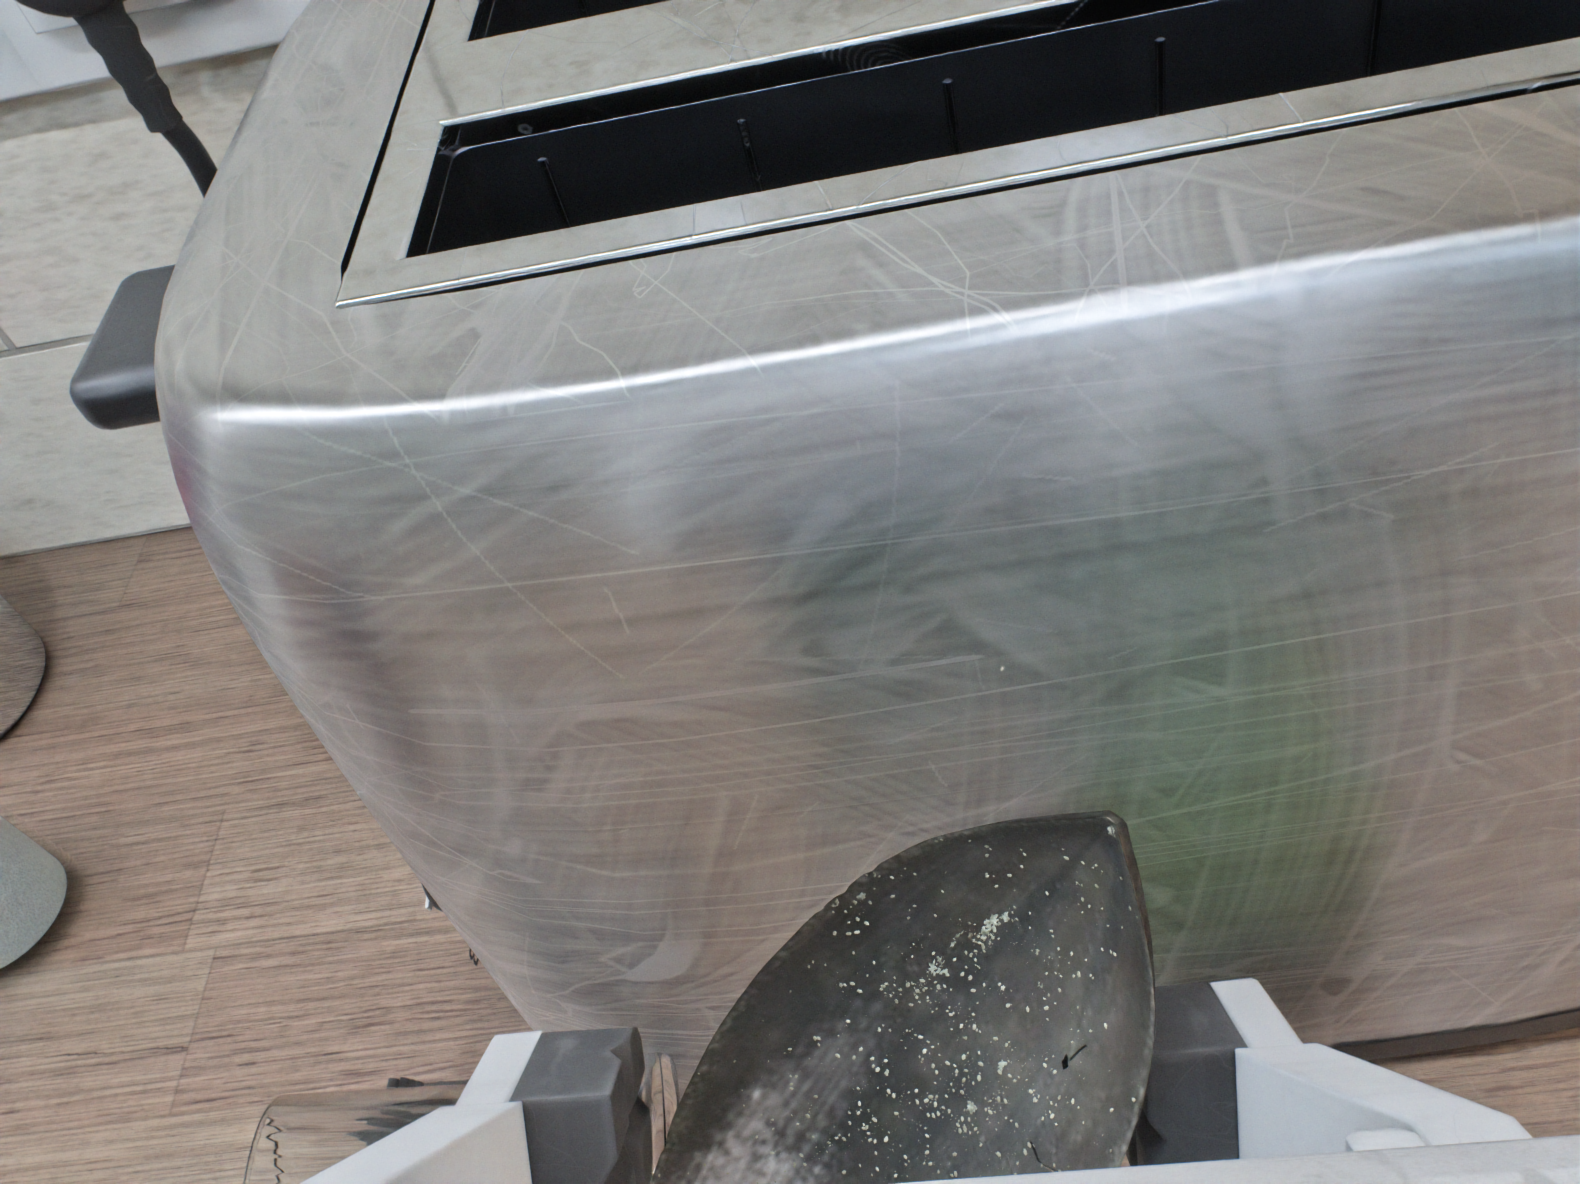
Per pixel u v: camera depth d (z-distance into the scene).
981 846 0.131
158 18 0.315
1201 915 0.219
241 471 0.161
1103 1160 0.124
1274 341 0.142
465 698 0.178
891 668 0.172
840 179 0.161
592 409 0.147
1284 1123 0.120
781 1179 0.144
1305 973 0.235
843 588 0.161
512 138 0.192
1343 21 0.184
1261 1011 0.131
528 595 0.163
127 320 0.225
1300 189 0.146
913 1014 0.139
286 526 0.163
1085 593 0.163
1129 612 0.166
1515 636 0.172
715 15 0.195
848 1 0.191
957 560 0.159
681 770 0.186
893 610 0.164
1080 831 0.124
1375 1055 0.263
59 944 0.349
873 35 0.183
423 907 0.336
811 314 0.147
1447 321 0.141
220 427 0.159
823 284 0.150
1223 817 0.198
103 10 0.288
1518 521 0.158
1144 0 0.181
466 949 0.326
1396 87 0.153
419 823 0.208
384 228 0.173
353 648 0.175
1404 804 0.198
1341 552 0.160
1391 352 0.142
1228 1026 0.129
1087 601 0.164
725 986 0.233
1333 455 0.150
